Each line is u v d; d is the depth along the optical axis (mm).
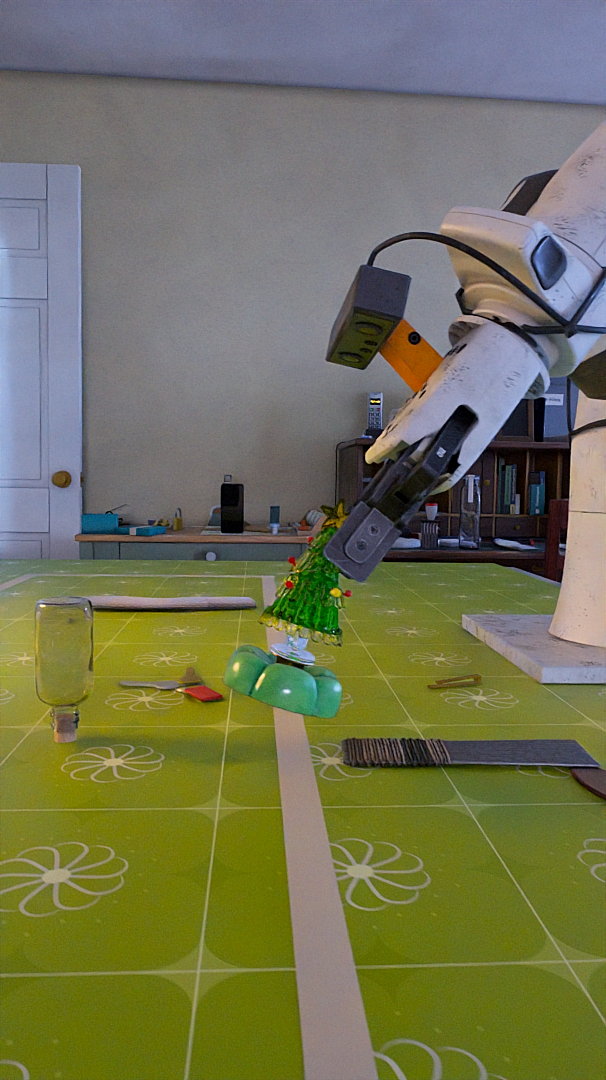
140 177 2857
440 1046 252
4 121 2802
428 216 2957
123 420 2919
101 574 1452
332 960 297
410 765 503
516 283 427
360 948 305
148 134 2848
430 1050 250
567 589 839
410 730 573
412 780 478
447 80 2817
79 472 2709
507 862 376
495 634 853
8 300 2659
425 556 2214
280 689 435
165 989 278
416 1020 264
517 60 2674
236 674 447
